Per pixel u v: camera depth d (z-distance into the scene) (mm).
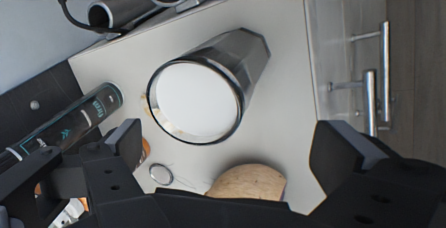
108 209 56
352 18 405
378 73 640
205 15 286
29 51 464
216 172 393
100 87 423
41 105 449
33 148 336
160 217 51
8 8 438
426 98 812
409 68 802
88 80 470
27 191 89
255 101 301
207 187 422
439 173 64
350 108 419
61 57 505
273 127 304
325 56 307
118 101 426
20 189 86
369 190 55
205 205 66
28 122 435
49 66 489
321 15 290
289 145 303
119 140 112
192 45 313
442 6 695
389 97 413
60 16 502
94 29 374
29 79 437
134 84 405
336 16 336
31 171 94
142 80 391
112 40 414
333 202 53
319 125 106
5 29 436
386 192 53
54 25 494
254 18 259
